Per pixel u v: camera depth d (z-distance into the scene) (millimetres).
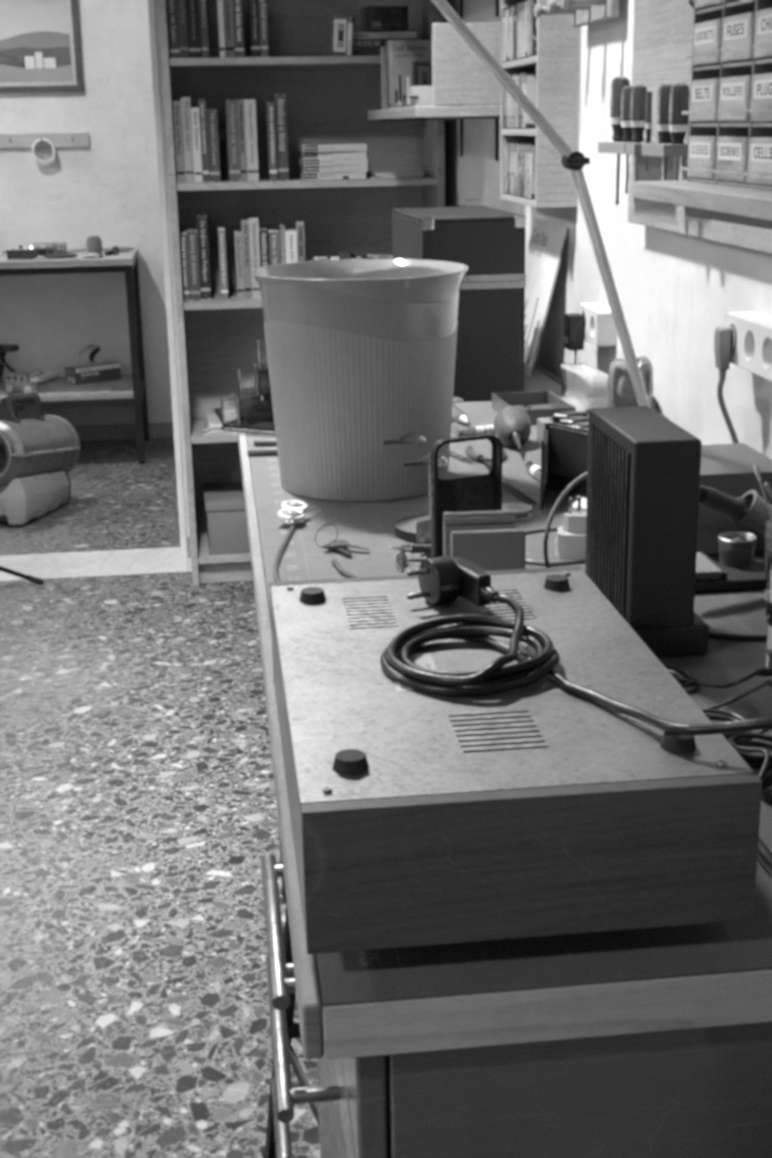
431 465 1507
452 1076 853
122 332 6652
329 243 4643
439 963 856
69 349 6646
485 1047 850
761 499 1509
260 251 4384
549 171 2912
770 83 1338
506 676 971
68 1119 2132
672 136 2093
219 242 4365
